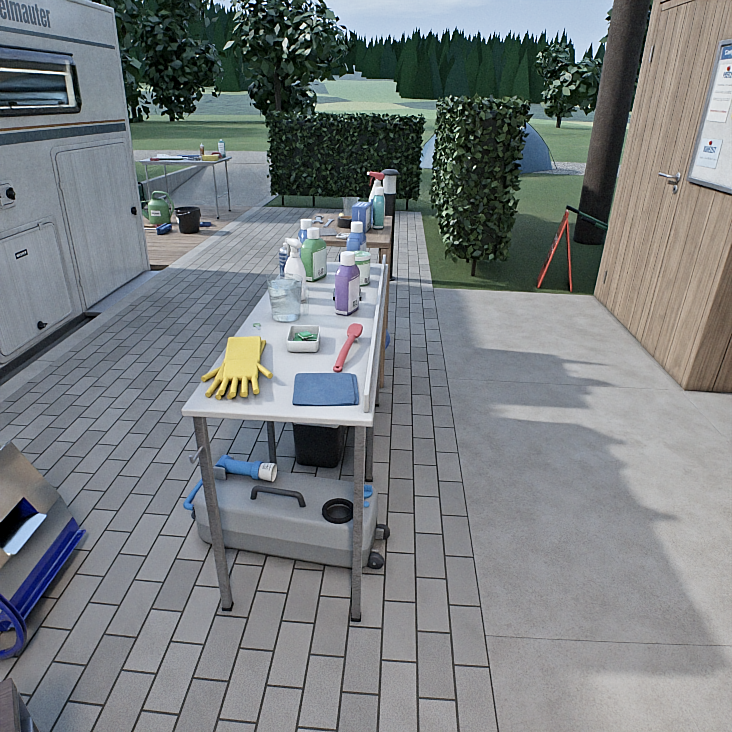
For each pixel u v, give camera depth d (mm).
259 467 1778
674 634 1509
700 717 1288
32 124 3045
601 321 3773
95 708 1284
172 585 1639
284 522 1653
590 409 2664
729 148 2503
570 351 3294
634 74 5121
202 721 1269
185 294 4084
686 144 2926
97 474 2115
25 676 1347
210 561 1732
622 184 3795
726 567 1738
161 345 3237
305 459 2185
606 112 5284
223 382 1280
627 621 1551
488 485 2116
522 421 2551
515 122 3971
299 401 1257
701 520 1945
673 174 3067
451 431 2461
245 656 1432
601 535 1874
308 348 1504
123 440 2332
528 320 3752
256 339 1520
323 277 2156
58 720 1251
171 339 3320
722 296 2616
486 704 1325
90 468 2147
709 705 1315
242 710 1298
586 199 5744
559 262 5182
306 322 1718
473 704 1325
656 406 2704
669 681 1378
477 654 1453
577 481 2147
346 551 1660
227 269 4702
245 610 1566
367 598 1618
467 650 1464
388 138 6975
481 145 4067
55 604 1555
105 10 3691
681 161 2978
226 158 6705
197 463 2200
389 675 1394
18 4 2828
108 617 1524
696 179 2775
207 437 1295
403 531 1879
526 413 2618
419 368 3035
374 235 2589
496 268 4924
